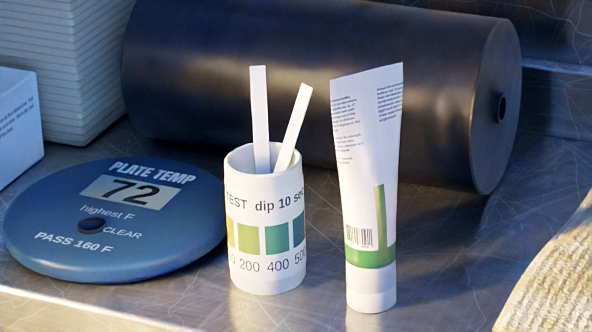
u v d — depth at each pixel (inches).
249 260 32.96
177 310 32.85
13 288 33.96
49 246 34.20
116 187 36.41
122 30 40.61
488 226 35.36
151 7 38.17
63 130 39.74
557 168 37.65
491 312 32.26
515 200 36.36
